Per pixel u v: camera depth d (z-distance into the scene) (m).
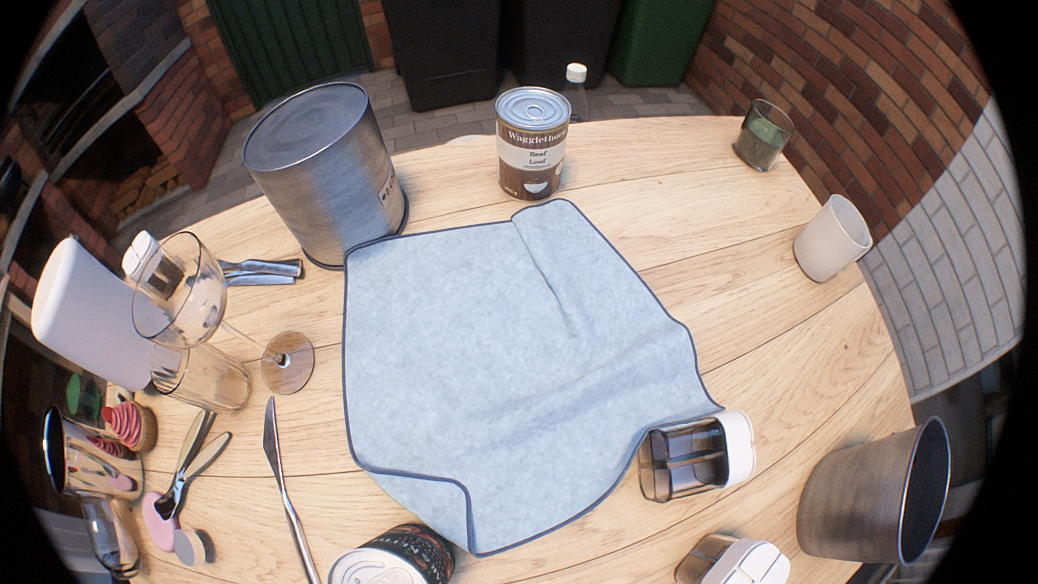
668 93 1.773
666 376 0.288
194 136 1.356
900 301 0.746
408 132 1.564
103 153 1.153
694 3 1.246
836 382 0.272
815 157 1.100
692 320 0.322
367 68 1.880
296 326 0.324
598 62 1.575
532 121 0.308
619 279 0.344
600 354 0.306
